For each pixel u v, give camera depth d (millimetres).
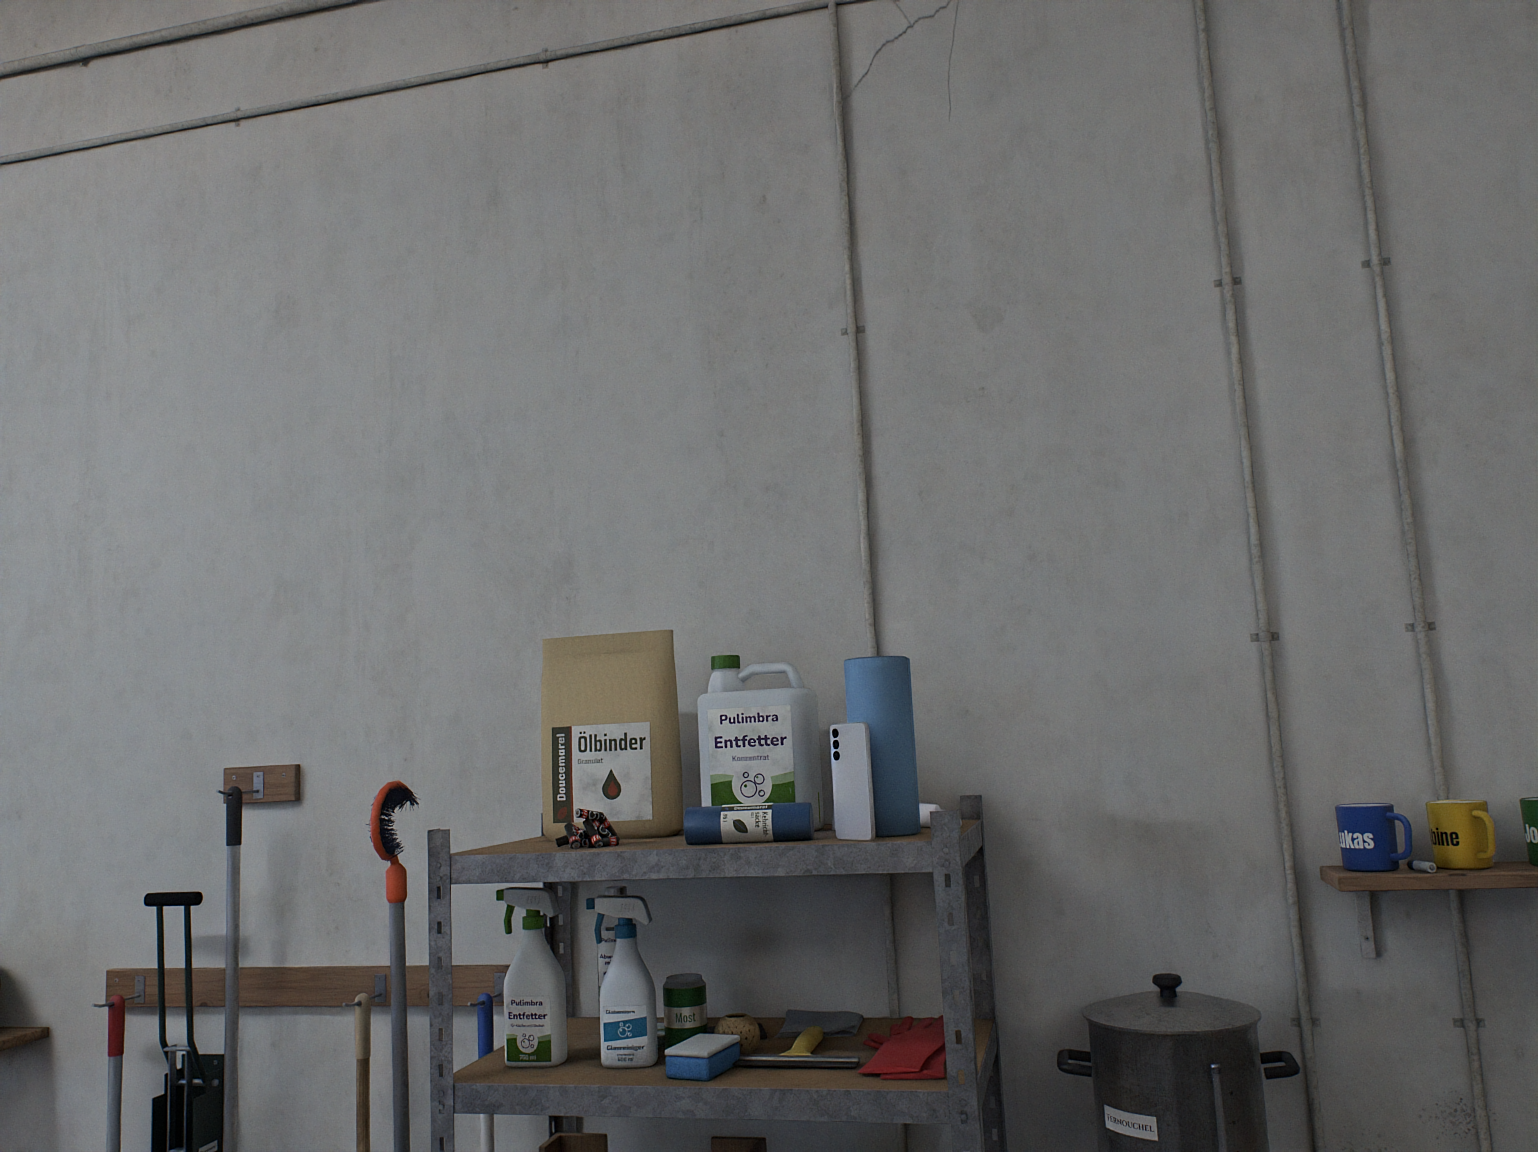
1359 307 2047
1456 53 2058
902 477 2198
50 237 2722
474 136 2494
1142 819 2033
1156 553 2078
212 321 2593
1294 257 2081
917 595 2166
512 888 1924
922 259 2237
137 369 2624
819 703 2185
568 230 2417
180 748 2488
